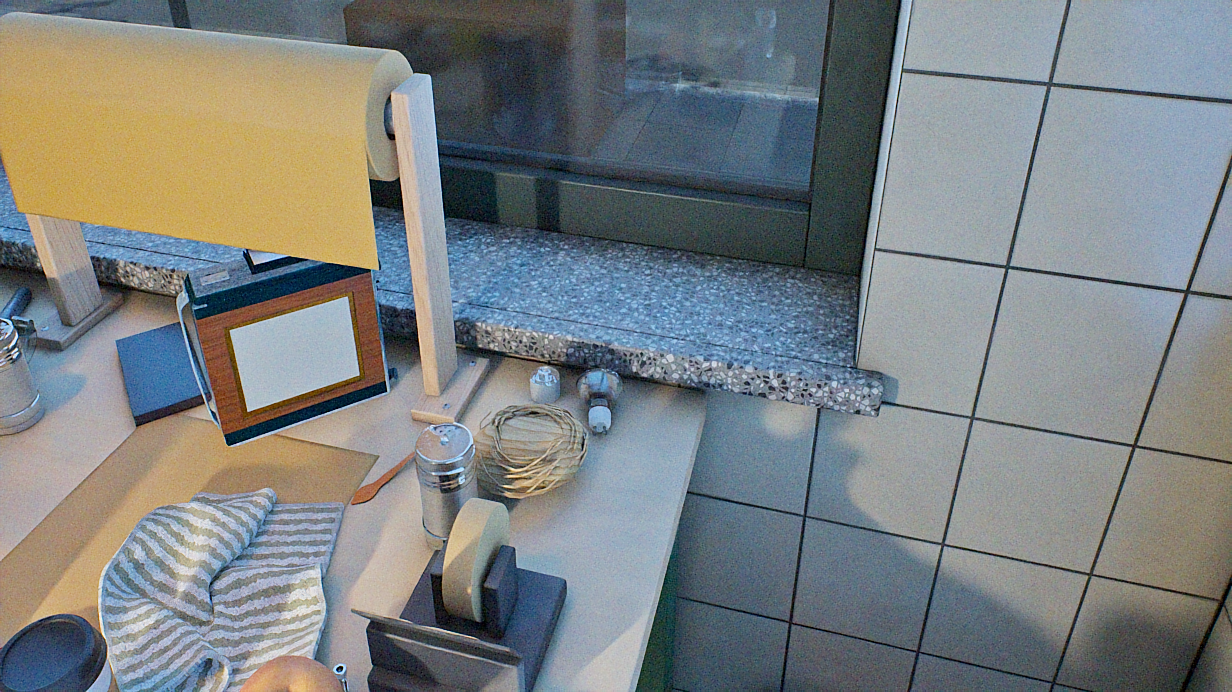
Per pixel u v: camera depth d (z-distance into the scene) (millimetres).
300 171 824
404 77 846
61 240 1013
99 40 854
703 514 1060
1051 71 746
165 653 685
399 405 954
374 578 769
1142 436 869
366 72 791
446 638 641
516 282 1046
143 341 1024
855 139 986
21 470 873
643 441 909
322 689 603
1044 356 859
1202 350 816
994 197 804
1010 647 1029
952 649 1053
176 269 1067
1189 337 814
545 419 870
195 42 838
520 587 735
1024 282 832
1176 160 750
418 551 793
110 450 896
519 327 973
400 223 1159
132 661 679
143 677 670
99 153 877
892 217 837
